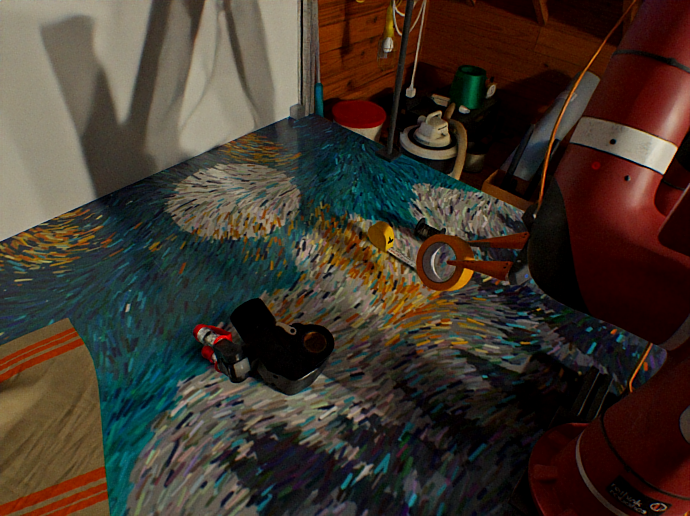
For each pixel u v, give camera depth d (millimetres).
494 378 837
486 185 2285
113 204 1128
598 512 572
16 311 868
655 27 456
